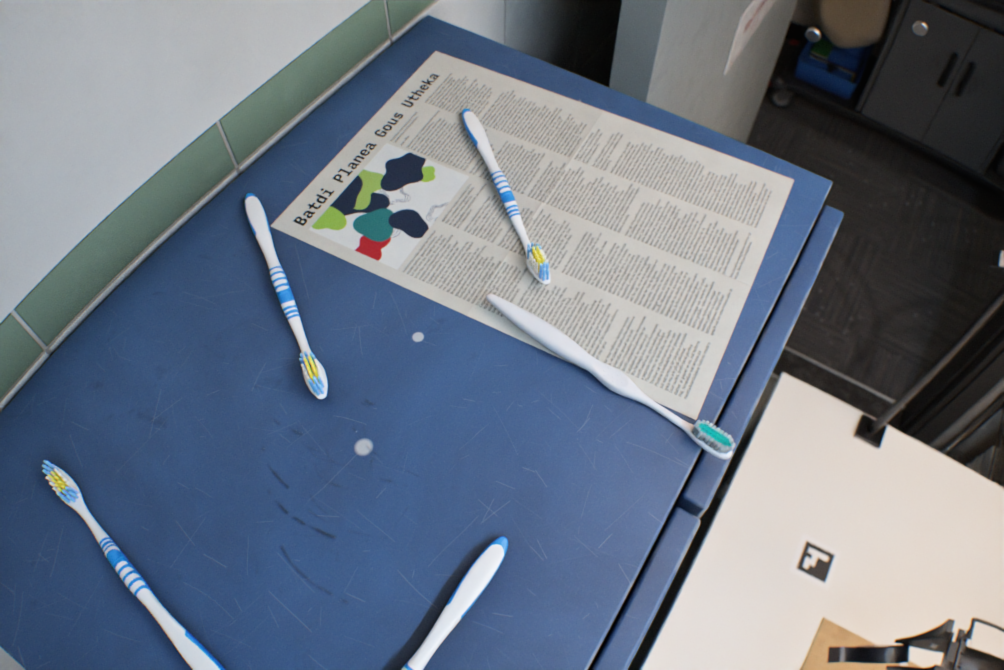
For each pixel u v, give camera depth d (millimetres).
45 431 416
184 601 365
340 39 574
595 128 572
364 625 363
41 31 340
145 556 377
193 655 340
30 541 376
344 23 569
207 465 409
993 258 955
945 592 1262
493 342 459
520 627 364
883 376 2509
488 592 374
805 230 518
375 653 355
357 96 589
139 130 440
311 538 387
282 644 356
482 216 518
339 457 414
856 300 2693
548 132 569
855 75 3136
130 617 358
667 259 500
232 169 536
